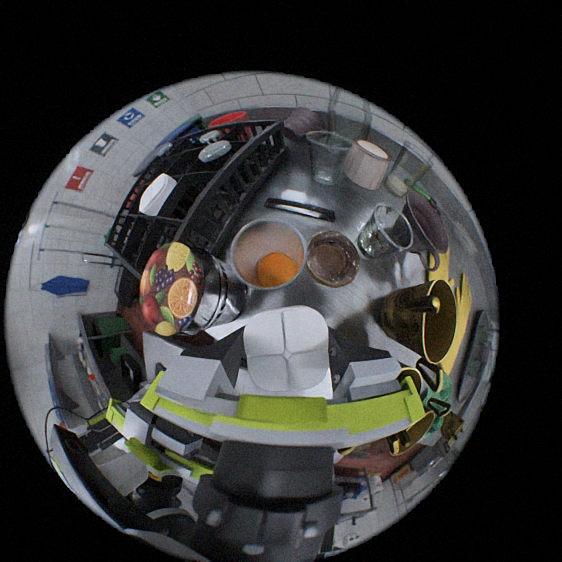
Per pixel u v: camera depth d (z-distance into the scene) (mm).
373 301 166
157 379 85
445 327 56
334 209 164
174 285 102
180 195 166
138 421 85
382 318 145
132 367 1214
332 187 155
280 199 186
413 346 81
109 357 1574
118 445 549
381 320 149
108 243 229
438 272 92
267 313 117
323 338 106
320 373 109
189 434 89
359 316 176
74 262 671
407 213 71
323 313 193
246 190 174
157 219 164
